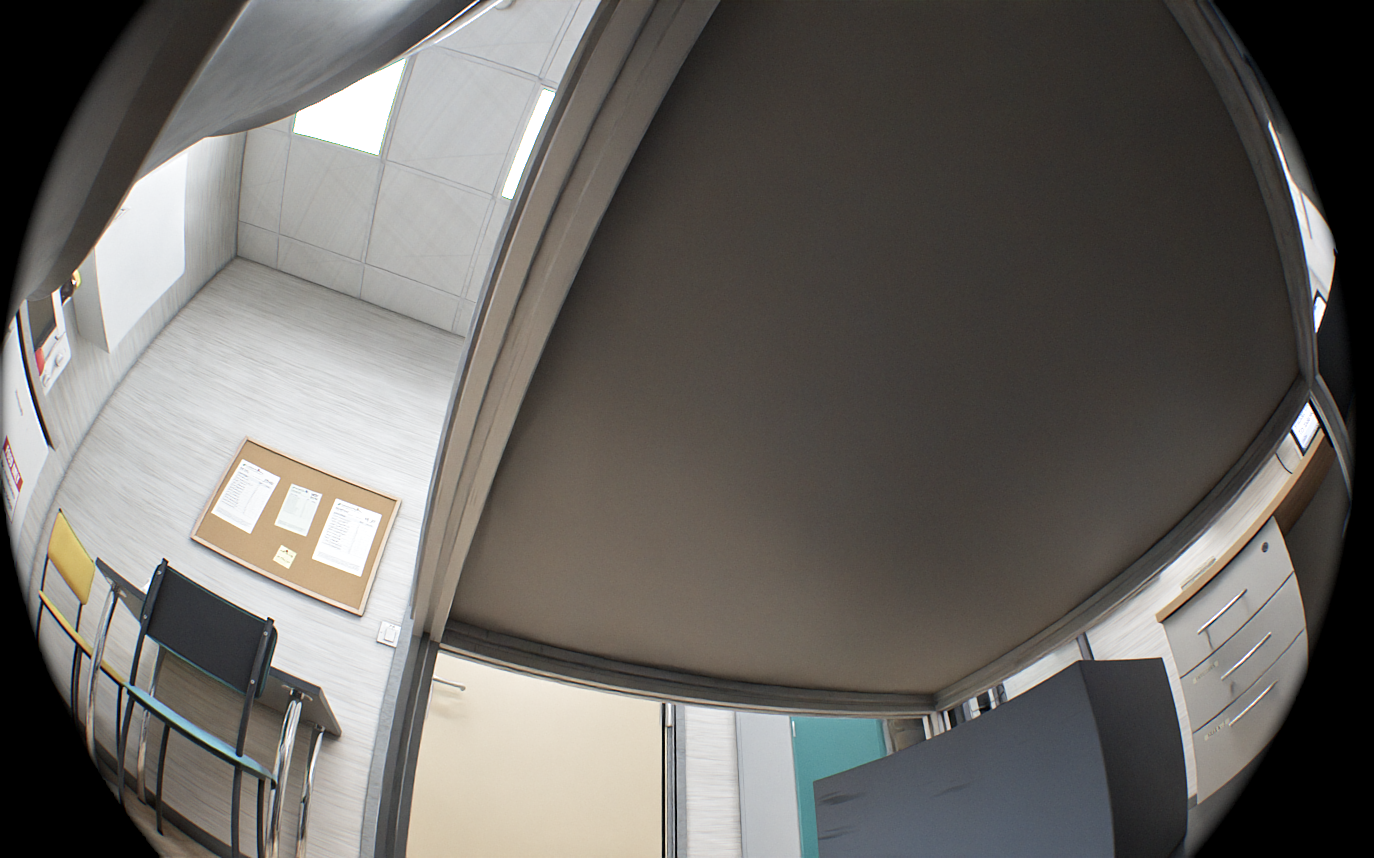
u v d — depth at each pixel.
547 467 0.470
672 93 0.268
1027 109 0.255
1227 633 0.626
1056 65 0.228
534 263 0.305
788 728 1.745
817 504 0.509
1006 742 0.372
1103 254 0.319
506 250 0.332
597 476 0.478
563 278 0.303
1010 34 0.222
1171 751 0.317
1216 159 0.233
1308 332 0.281
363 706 1.436
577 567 0.580
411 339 2.704
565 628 0.686
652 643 0.715
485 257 2.588
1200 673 0.658
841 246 0.333
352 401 2.256
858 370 0.401
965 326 0.372
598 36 0.243
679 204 0.315
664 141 0.288
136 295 1.256
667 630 0.686
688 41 0.214
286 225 2.338
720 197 0.312
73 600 0.827
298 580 1.592
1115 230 0.303
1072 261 0.327
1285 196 0.190
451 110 2.056
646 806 1.641
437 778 1.392
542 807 1.484
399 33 0.238
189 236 1.801
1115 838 0.205
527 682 1.810
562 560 0.570
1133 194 0.280
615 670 0.750
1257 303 0.320
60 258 0.080
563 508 0.509
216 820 0.785
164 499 1.415
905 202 0.309
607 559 0.568
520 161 2.246
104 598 0.977
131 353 1.563
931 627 0.725
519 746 1.617
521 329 0.336
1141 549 0.640
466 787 1.418
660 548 0.554
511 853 1.307
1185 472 0.511
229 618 0.829
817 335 0.380
